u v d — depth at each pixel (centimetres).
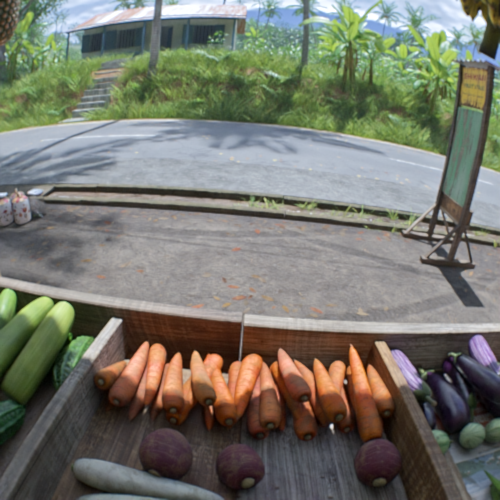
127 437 38.8
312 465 37.6
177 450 32.3
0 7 36.6
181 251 233.5
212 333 55.6
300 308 189.2
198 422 44.2
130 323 55.5
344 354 57.2
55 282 185.8
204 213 294.3
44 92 976.2
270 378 50.1
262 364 53.7
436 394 46.5
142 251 228.9
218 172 384.8
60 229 247.8
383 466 31.2
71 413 34.5
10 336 40.9
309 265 231.5
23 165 406.1
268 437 42.6
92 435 37.4
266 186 352.0
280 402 47.3
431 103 945.5
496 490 25.8
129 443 37.8
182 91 961.3
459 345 56.5
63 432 31.6
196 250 236.5
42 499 22.9
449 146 246.8
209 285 201.3
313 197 335.2
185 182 344.8
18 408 33.8
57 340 44.3
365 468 32.2
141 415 43.6
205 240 250.6
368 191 377.5
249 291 199.6
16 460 22.1
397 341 55.6
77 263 207.3
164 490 28.7
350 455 39.2
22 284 55.0
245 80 954.8
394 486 32.8
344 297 201.5
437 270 240.9
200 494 29.6
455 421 38.8
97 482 27.6
